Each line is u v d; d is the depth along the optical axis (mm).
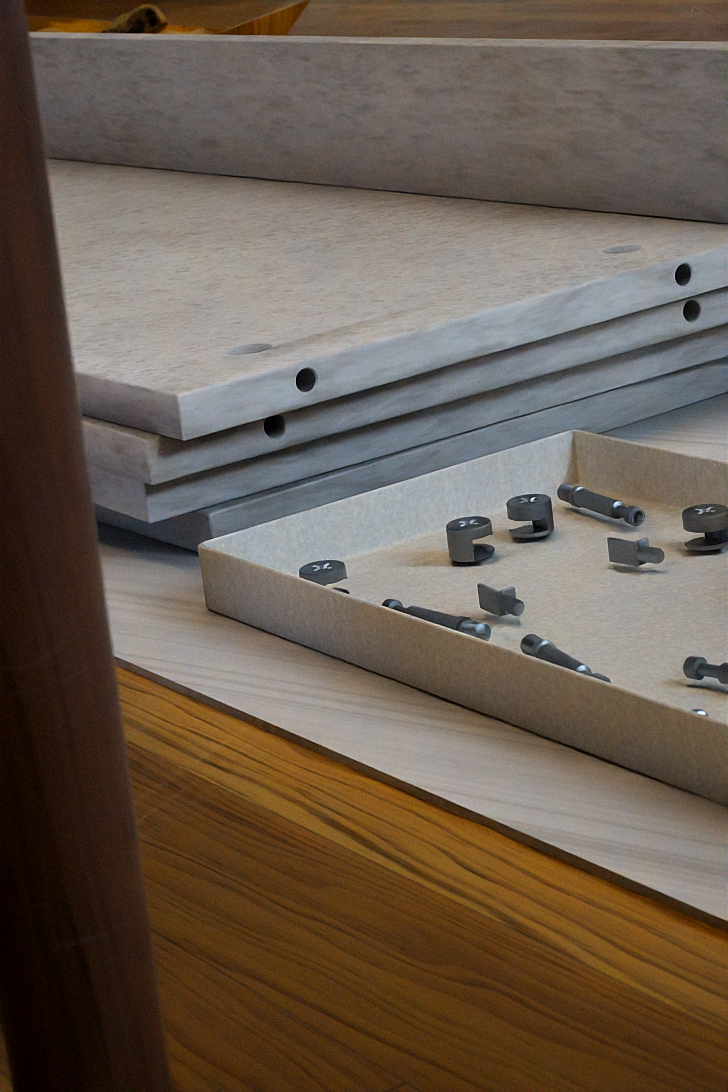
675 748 623
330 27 2704
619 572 790
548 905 579
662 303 937
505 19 2555
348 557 837
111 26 2534
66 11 3385
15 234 379
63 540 394
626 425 966
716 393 991
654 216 1021
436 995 544
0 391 383
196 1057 530
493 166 1098
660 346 964
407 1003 542
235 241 1089
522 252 984
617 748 643
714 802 616
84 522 398
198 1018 547
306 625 759
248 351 883
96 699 403
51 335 388
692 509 799
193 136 1294
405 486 846
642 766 636
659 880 578
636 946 554
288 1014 544
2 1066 537
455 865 607
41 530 391
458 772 654
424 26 2589
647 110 1007
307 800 657
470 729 682
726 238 961
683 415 970
